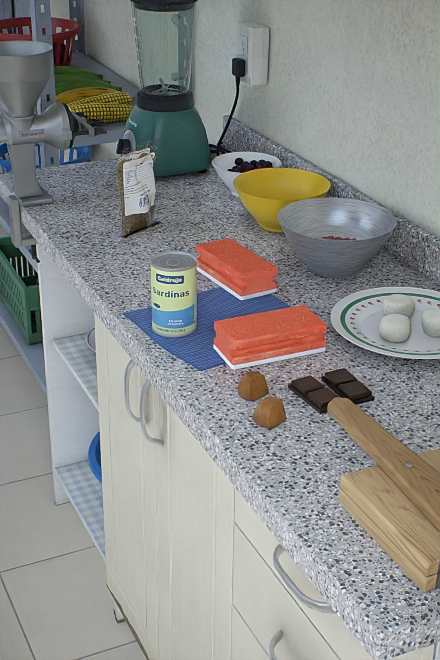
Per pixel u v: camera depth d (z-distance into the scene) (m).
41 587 2.365
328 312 1.642
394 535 1.096
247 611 1.490
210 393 1.415
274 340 1.478
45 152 2.460
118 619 2.262
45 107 2.415
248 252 1.734
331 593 1.093
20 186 2.040
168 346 1.531
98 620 2.273
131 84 2.912
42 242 1.949
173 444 1.653
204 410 1.376
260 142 2.241
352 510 1.171
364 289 1.720
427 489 1.132
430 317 1.549
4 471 2.767
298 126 2.119
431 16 1.658
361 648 1.182
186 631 1.770
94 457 2.405
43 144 2.452
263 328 1.488
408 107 1.759
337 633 1.233
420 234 1.760
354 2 1.850
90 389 2.228
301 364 1.491
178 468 1.652
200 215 2.013
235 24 2.294
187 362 1.489
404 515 1.116
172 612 1.824
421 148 1.747
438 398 1.411
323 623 1.263
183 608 1.762
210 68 2.454
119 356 1.833
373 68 1.834
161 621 1.897
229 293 1.697
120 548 2.066
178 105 2.156
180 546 1.715
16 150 2.006
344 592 1.067
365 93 1.872
